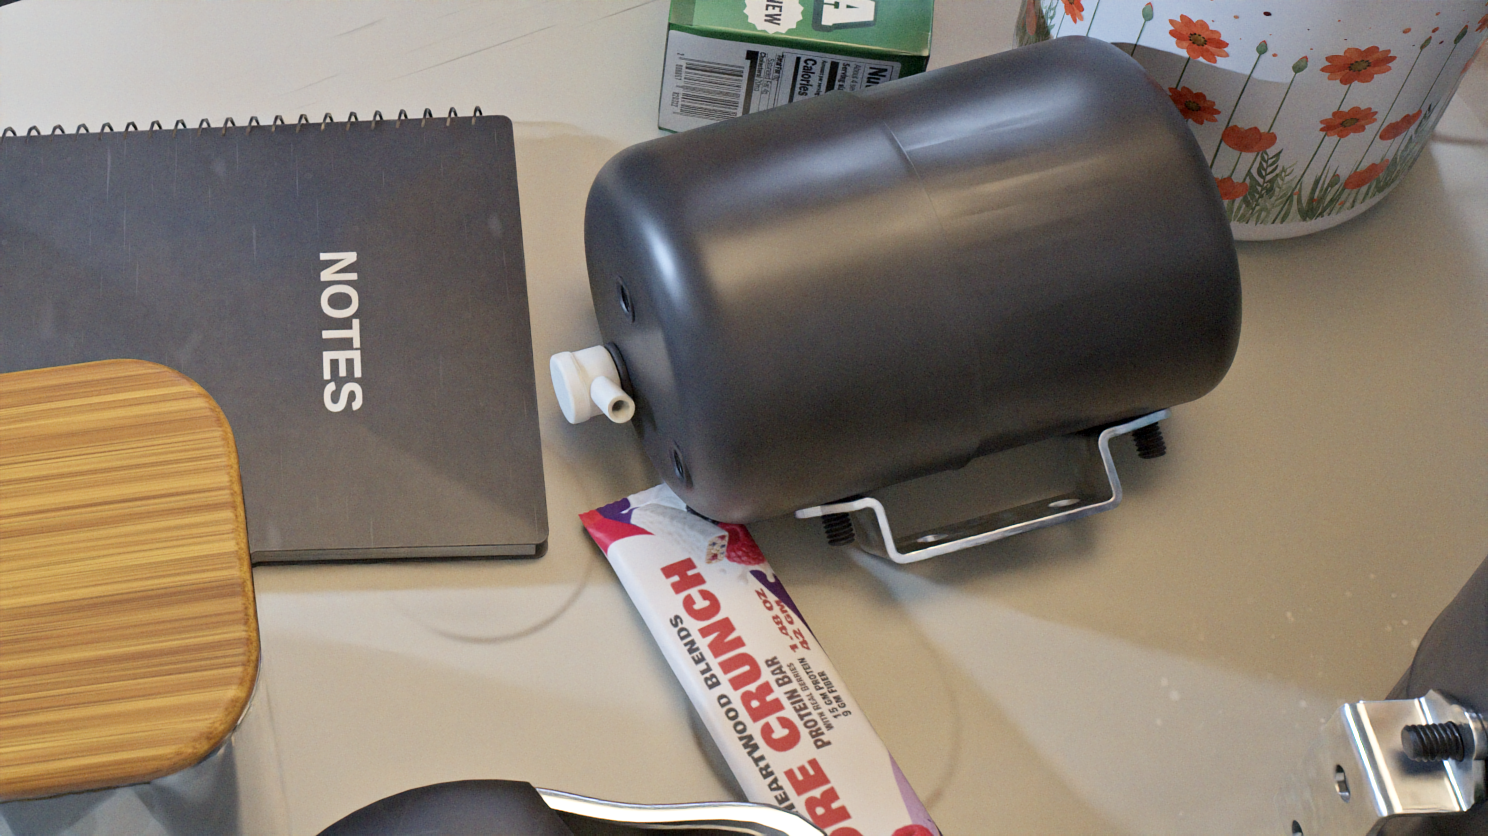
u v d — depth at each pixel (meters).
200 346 0.784
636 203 0.698
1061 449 0.754
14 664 0.577
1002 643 0.721
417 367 0.773
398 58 0.856
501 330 0.778
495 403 0.764
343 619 0.741
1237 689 0.709
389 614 0.741
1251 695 0.708
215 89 0.855
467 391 0.767
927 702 0.713
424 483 0.751
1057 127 0.693
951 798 0.698
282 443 0.763
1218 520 0.738
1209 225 0.682
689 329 0.676
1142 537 0.736
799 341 0.671
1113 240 0.680
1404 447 0.746
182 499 0.597
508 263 0.792
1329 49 0.696
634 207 0.698
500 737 0.717
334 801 0.711
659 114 0.822
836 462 0.686
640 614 0.735
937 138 0.695
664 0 0.860
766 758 0.686
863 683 0.718
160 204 0.816
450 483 0.750
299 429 0.765
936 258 0.676
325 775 0.715
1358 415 0.753
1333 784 0.613
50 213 0.818
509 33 0.858
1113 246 0.680
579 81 0.844
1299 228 0.771
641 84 0.841
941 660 0.720
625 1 0.861
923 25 0.768
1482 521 0.732
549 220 0.813
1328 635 0.716
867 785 0.679
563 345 0.787
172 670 0.573
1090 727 0.706
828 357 0.672
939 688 0.715
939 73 0.725
